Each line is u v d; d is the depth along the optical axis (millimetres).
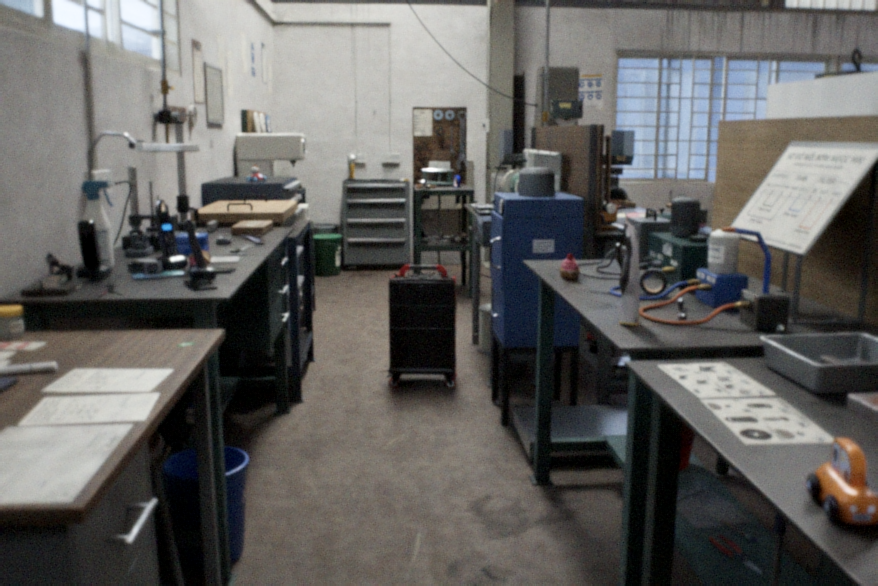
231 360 3885
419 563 2387
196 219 3470
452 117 6546
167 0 3875
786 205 2072
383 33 7470
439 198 6661
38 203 2293
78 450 1231
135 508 1321
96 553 1173
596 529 2596
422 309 3942
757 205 2216
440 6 7466
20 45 2178
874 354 1609
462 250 6195
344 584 2272
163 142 3635
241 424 3530
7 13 2210
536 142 4679
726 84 7837
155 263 2328
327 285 6791
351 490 2880
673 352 1754
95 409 1417
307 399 3870
